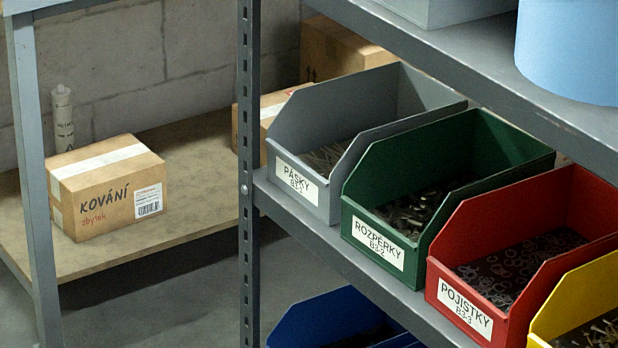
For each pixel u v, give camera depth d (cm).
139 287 297.7
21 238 284.2
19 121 243.7
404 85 178.4
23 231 286.9
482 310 138.3
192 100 347.3
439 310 146.0
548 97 119.6
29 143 246.3
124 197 285.5
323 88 171.4
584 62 117.0
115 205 284.8
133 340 279.5
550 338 134.9
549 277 134.9
